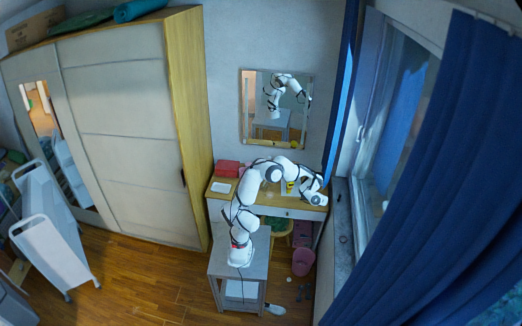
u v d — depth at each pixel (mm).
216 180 2411
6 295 1377
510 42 204
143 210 2393
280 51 1877
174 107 1604
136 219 2519
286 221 2414
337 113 1734
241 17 1749
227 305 2113
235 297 2093
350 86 1873
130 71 1510
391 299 516
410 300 452
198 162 2185
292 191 2320
